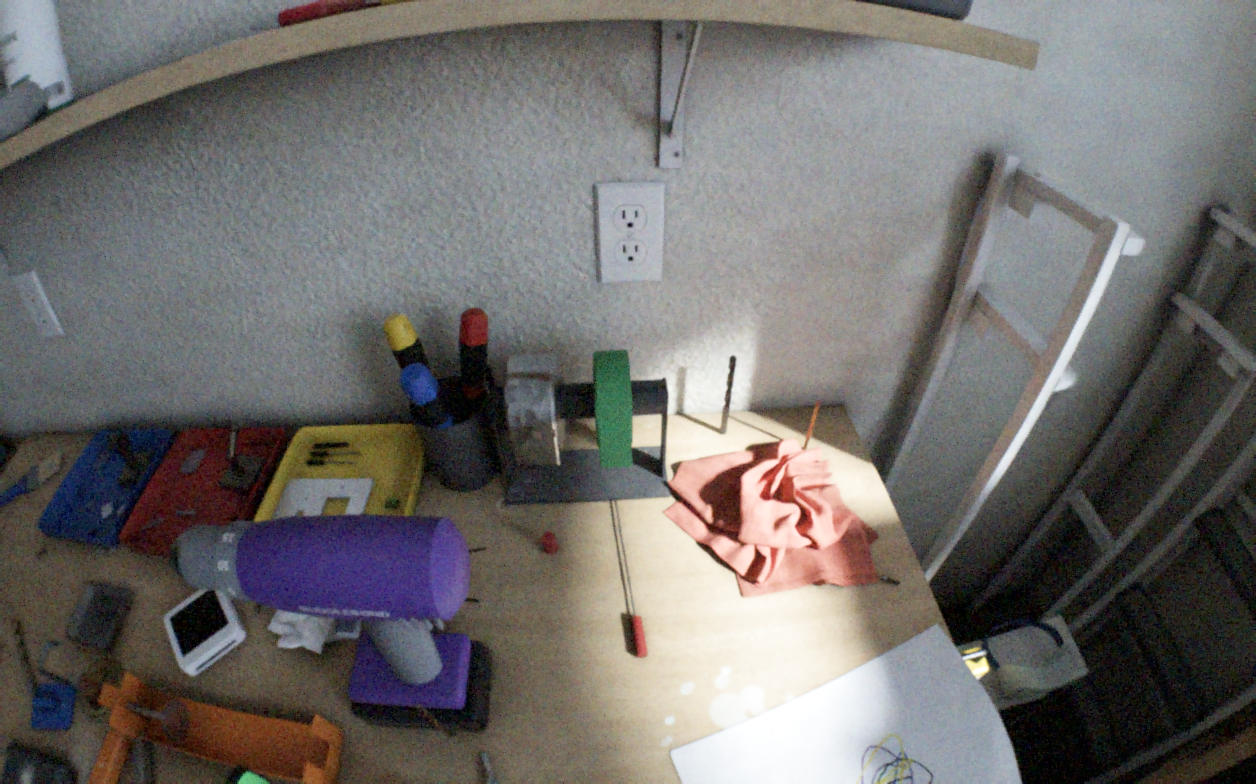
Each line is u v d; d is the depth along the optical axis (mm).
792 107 476
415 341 537
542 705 420
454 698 359
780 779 368
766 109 476
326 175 470
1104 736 751
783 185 528
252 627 445
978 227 547
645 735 402
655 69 446
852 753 380
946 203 549
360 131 448
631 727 407
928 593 501
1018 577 1252
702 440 680
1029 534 1091
